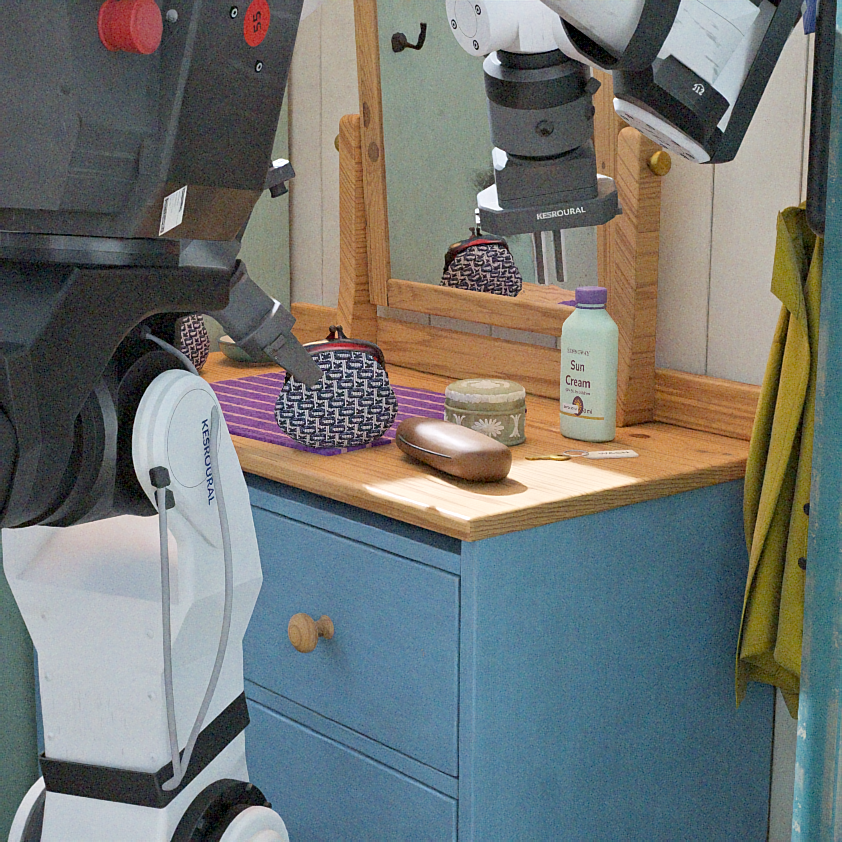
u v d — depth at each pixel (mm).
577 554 1530
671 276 1806
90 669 1198
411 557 1514
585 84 1407
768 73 1148
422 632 1513
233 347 2098
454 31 1390
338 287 2244
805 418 1558
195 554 1150
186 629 1169
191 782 1223
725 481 1634
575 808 1585
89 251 1083
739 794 1749
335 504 1629
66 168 971
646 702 1628
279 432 1725
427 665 1514
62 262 1076
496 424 1675
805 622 1174
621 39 1088
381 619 1556
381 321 2132
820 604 1161
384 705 1569
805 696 1182
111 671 1191
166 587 1106
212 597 1178
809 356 1535
